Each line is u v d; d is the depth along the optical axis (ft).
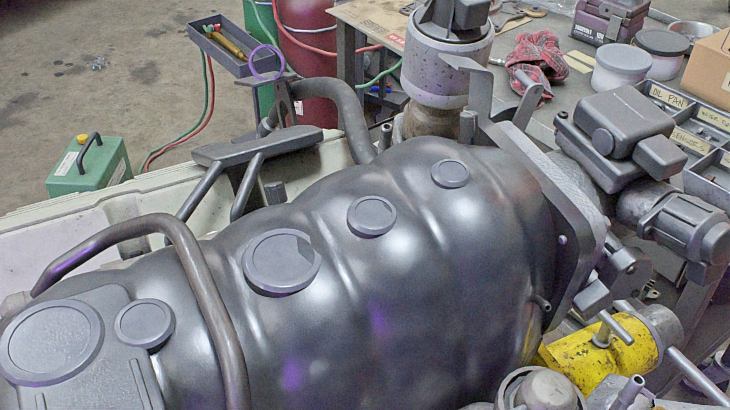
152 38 10.081
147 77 9.196
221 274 1.220
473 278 1.209
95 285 1.199
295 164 2.027
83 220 1.805
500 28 4.321
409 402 1.248
